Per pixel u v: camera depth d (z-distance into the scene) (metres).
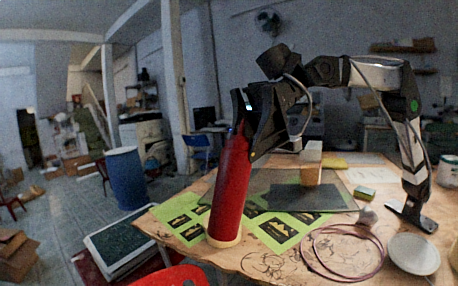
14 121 3.461
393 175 0.595
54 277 0.784
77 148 4.300
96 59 4.804
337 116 2.318
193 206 0.639
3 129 3.133
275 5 2.352
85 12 2.556
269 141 0.274
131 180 1.870
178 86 2.698
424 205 0.345
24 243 0.796
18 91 3.473
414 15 1.209
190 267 0.483
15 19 1.589
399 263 0.200
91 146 4.383
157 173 2.911
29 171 3.881
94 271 0.526
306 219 0.477
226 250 0.404
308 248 0.363
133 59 4.639
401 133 0.300
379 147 1.644
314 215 0.487
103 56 3.963
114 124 4.415
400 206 0.382
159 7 2.932
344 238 0.360
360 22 1.741
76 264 0.539
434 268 0.142
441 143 0.528
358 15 1.720
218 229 0.255
